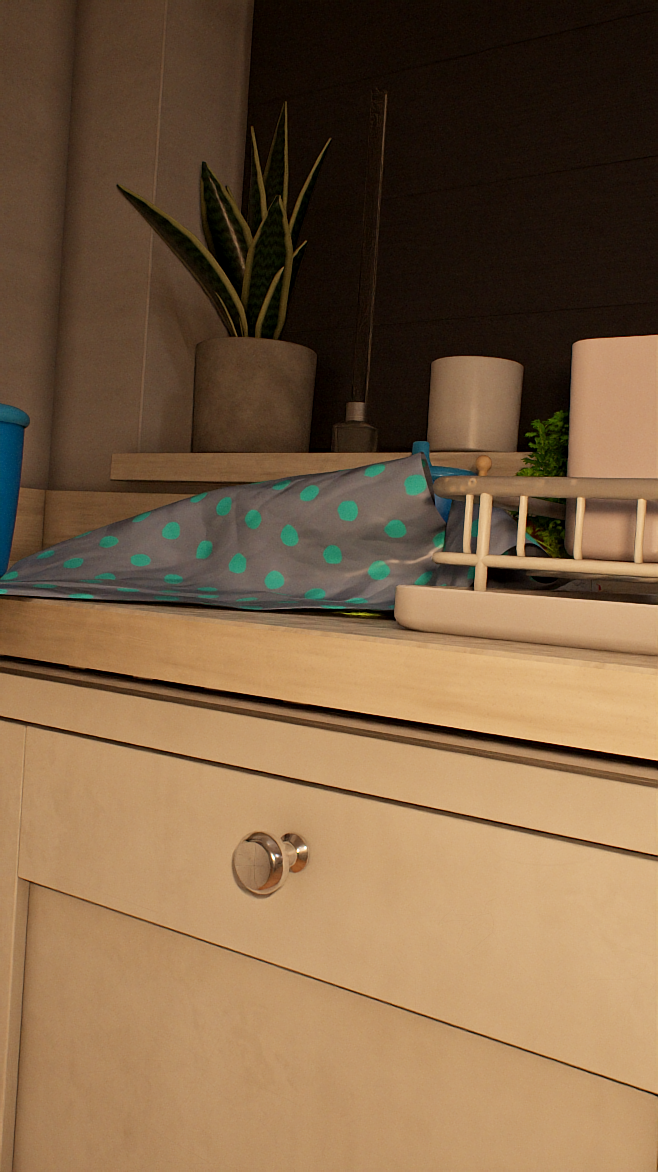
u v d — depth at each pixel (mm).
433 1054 448
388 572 643
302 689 446
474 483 475
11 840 587
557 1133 416
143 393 1441
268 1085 497
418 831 442
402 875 446
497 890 422
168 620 489
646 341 569
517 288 1297
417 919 442
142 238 1442
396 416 1392
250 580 668
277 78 1508
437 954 436
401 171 1391
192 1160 522
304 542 651
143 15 1448
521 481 463
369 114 1421
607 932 396
